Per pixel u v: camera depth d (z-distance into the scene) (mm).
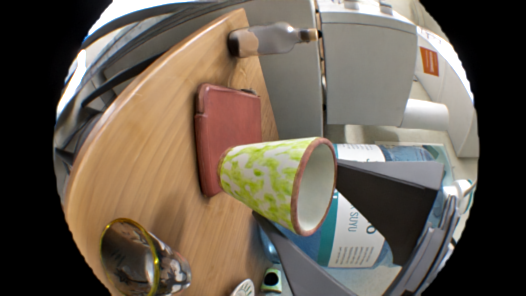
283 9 306
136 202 96
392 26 287
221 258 194
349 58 395
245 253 263
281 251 69
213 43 169
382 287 322
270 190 75
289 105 509
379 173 83
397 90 417
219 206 195
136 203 96
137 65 286
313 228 86
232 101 190
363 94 464
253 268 296
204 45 155
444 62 446
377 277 350
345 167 98
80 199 54
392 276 332
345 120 553
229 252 214
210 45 165
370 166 89
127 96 88
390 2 1663
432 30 1354
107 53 256
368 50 361
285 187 70
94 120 255
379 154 282
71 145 405
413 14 1579
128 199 90
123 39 231
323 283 51
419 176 68
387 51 344
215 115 161
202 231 163
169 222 123
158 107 114
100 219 67
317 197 104
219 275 186
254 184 83
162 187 119
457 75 351
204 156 152
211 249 176
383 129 655
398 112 470
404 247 91
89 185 63
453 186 264
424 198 65
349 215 239
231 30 201
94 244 56
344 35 352
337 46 379
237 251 236
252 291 246
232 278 217
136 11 95
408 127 502
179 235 132
